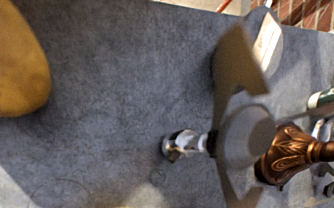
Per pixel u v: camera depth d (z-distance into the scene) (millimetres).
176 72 141
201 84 152
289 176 197
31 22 99
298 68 199
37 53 66
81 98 117
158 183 156
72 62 111
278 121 83
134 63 126
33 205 119
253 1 1082
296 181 246
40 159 115
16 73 61
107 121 127
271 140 74
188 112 153
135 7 119
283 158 183
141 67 129
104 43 116
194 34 140
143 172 147
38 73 68
